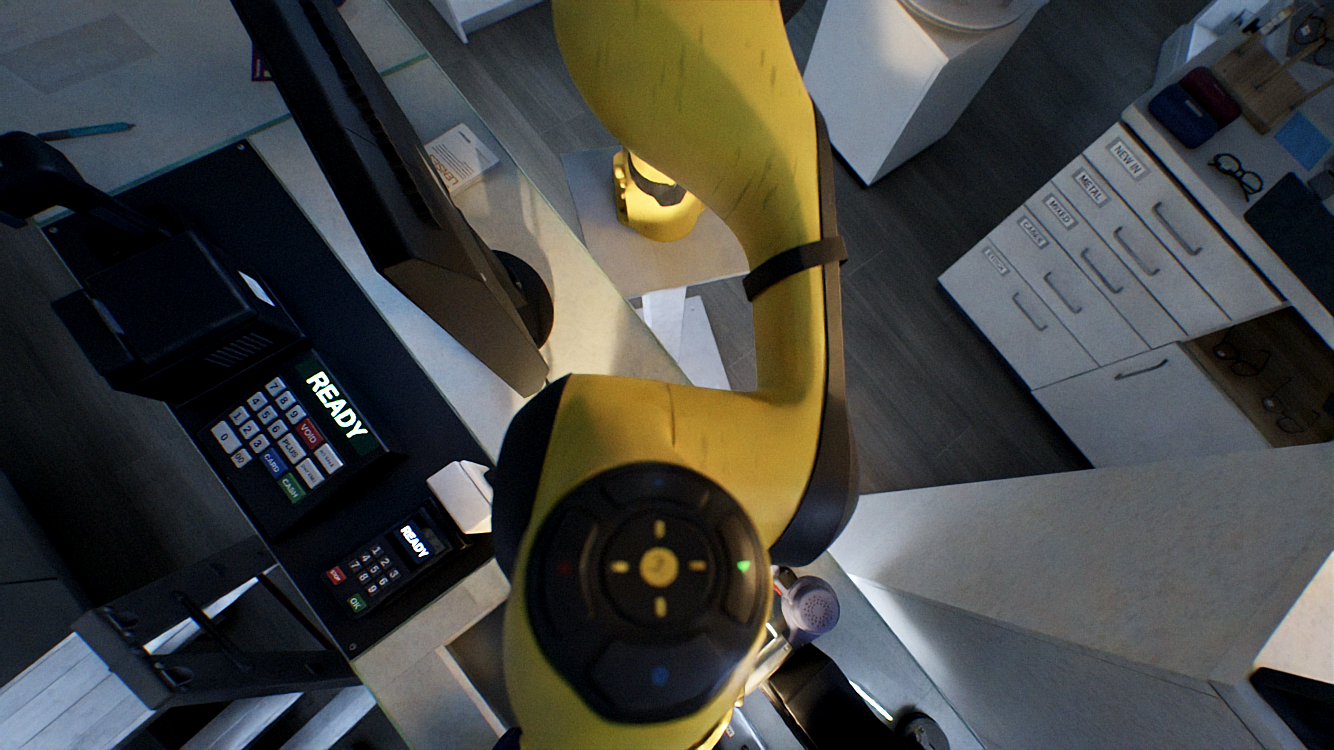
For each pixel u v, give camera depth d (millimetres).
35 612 1169
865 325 1881
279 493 624
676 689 110
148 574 1374
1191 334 1268
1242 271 1103
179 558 1392
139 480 1415
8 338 1435
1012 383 1931
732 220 250
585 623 108
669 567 121
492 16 1873
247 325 594
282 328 634
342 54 355
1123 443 1642
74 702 706
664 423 187
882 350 1871
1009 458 1863
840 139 1904
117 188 687
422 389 699
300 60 319
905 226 2001
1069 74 2317
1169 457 1538
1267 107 1110
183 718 1322
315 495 621
